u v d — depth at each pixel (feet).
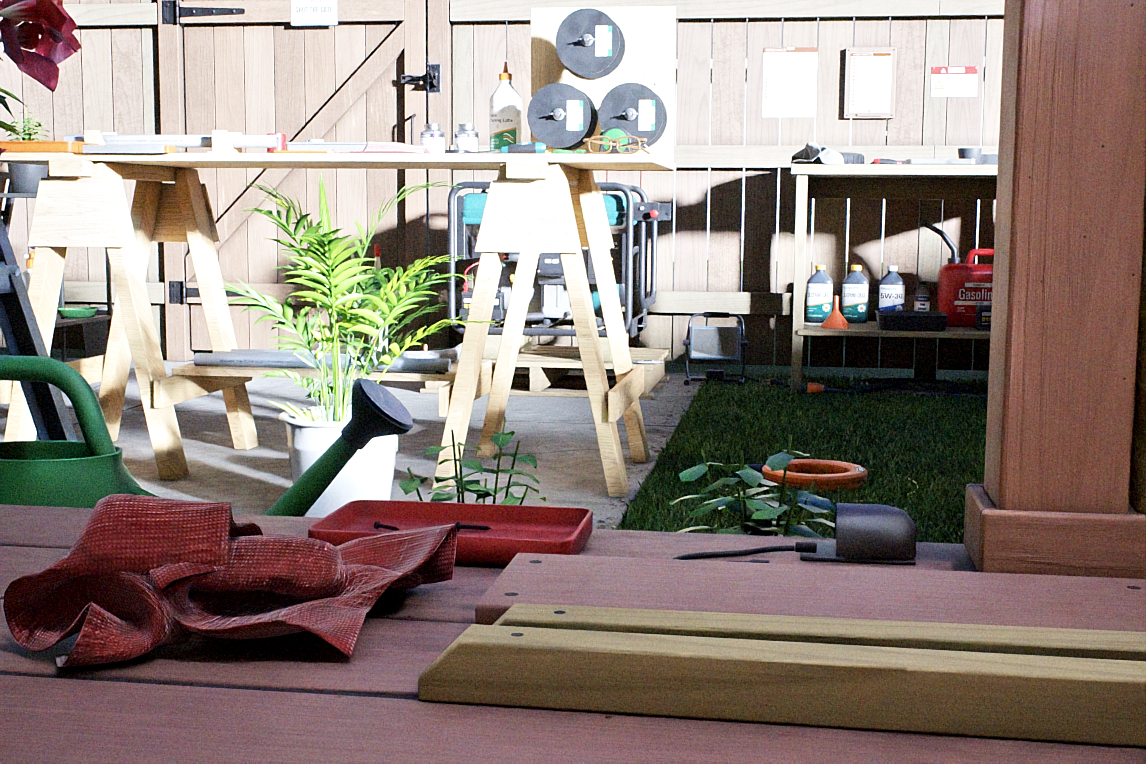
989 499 3.497
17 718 2.411
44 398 7.527
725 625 2.590
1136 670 2.352
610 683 2.446
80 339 21.329
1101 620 2.749
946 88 19.072
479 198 17.547
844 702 2.384
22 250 21.302
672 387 18.364
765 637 2.559
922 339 19.503
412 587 3.119
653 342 20.061
